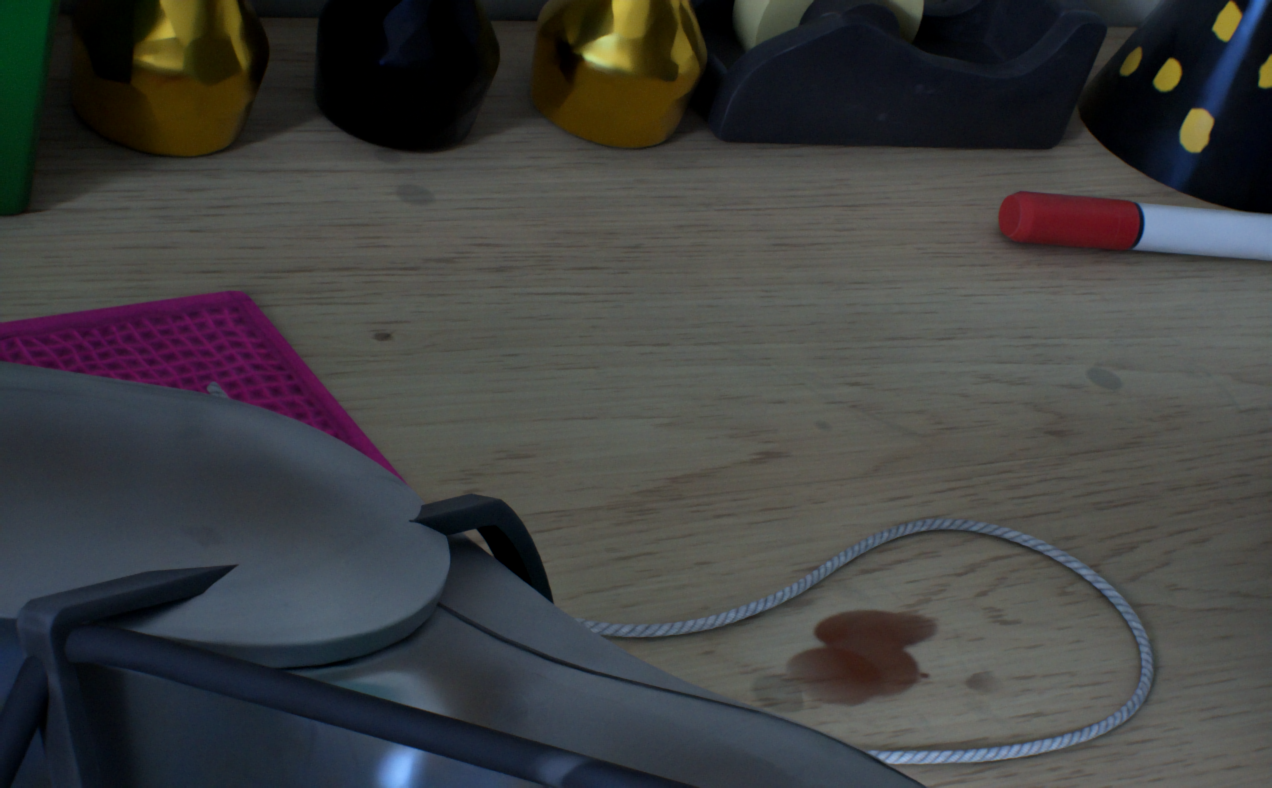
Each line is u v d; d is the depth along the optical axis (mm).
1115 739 604
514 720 249
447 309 687
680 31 784
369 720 224
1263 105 878
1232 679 640
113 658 229
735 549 628
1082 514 687
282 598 248
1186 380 770
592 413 663
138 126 705
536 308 700
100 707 241
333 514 261
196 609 243
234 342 640
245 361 634
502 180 759
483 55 749
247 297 660
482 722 250
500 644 264
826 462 674
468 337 678
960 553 654
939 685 603
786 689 585
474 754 223
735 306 732
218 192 706
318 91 758
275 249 689
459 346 673
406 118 745
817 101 825
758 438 675
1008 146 877
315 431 282
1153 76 893
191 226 687
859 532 650
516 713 250
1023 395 735
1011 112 866
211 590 245
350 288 682
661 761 237
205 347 634
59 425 258
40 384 267
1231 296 829
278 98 763
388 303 681
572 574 600
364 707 225
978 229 820
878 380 719
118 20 694
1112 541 680
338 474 270
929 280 780
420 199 735
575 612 588
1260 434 754
